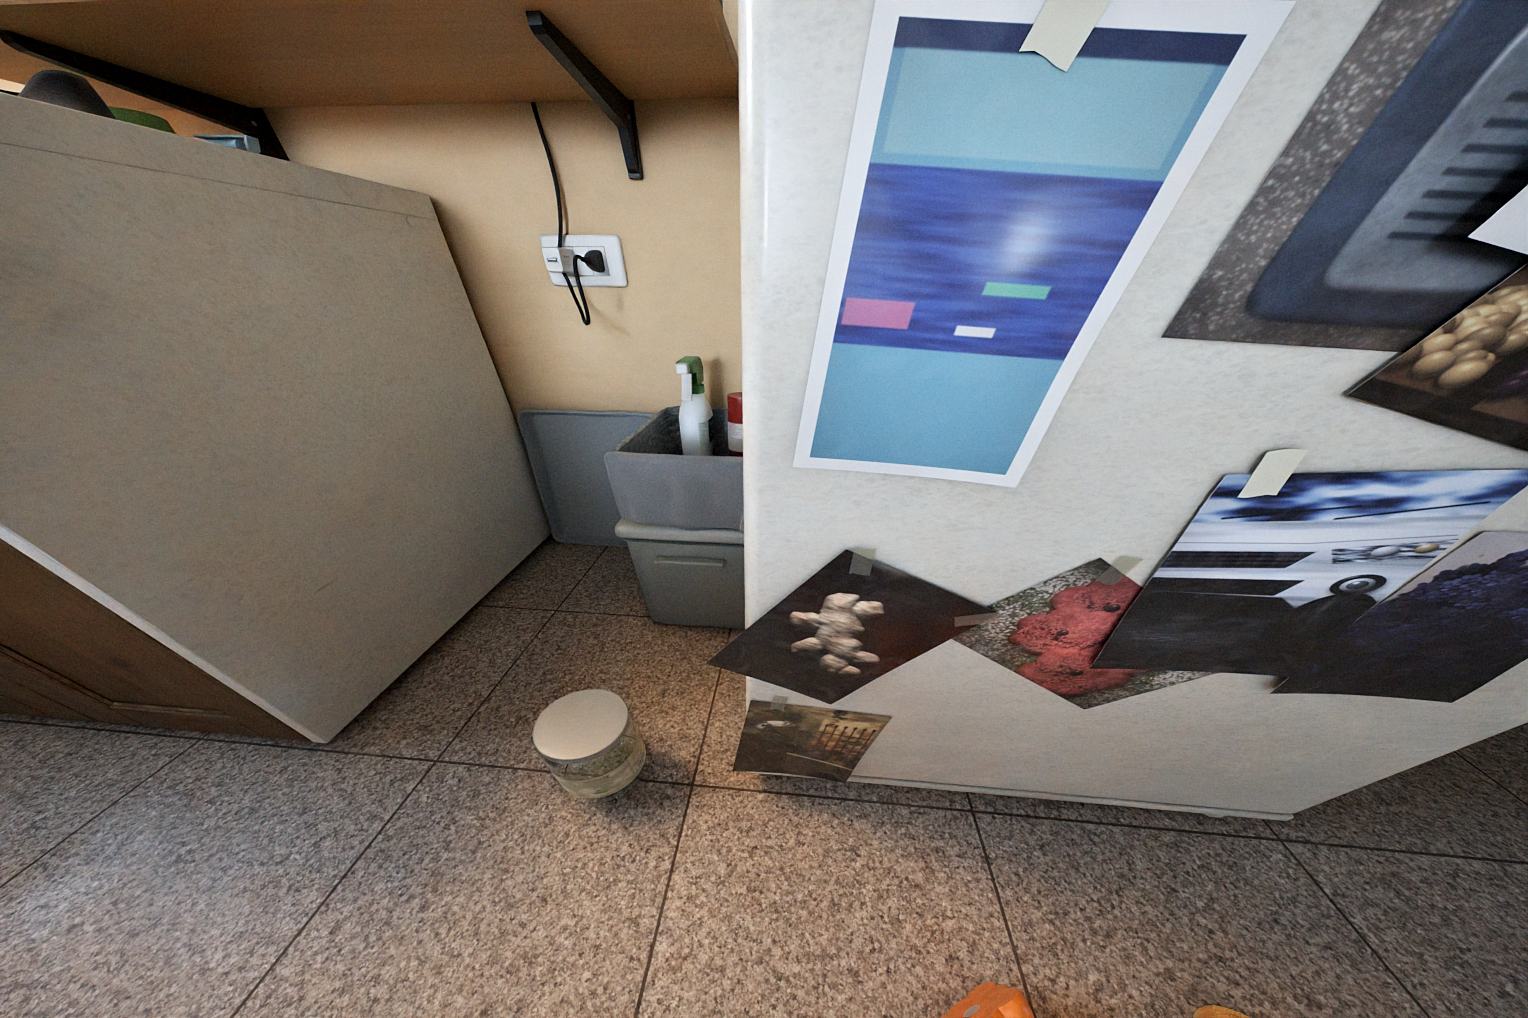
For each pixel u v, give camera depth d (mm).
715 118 557
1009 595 272
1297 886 441
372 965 384
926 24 123
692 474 543
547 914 416
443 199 640
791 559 268
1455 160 131
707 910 420
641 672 677
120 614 379
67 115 323
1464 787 531
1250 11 116
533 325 749
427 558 676
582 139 582
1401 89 123
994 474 211
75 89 343
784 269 166
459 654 706
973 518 236
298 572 500
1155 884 441
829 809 502
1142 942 402
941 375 186
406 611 647
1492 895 436
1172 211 145
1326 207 141
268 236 446
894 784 485
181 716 531
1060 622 284
